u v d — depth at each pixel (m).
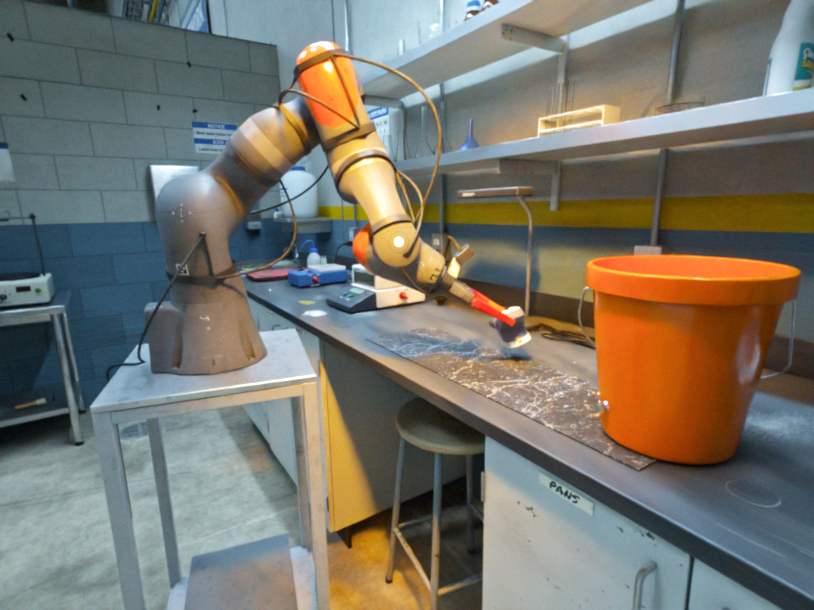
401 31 2.017
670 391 0.629
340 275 2.254
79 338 2.945
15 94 2.591
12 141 2.617
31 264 2.754
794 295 0.587
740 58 1.009
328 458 1.623
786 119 0.767
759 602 0.506
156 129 2.972
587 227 1.373
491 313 1.007
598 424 0.780
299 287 2.192
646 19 1.159
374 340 1.291
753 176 1.016
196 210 0.967
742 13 0.997
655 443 0.662
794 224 0.969
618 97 1.243
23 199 2.683
